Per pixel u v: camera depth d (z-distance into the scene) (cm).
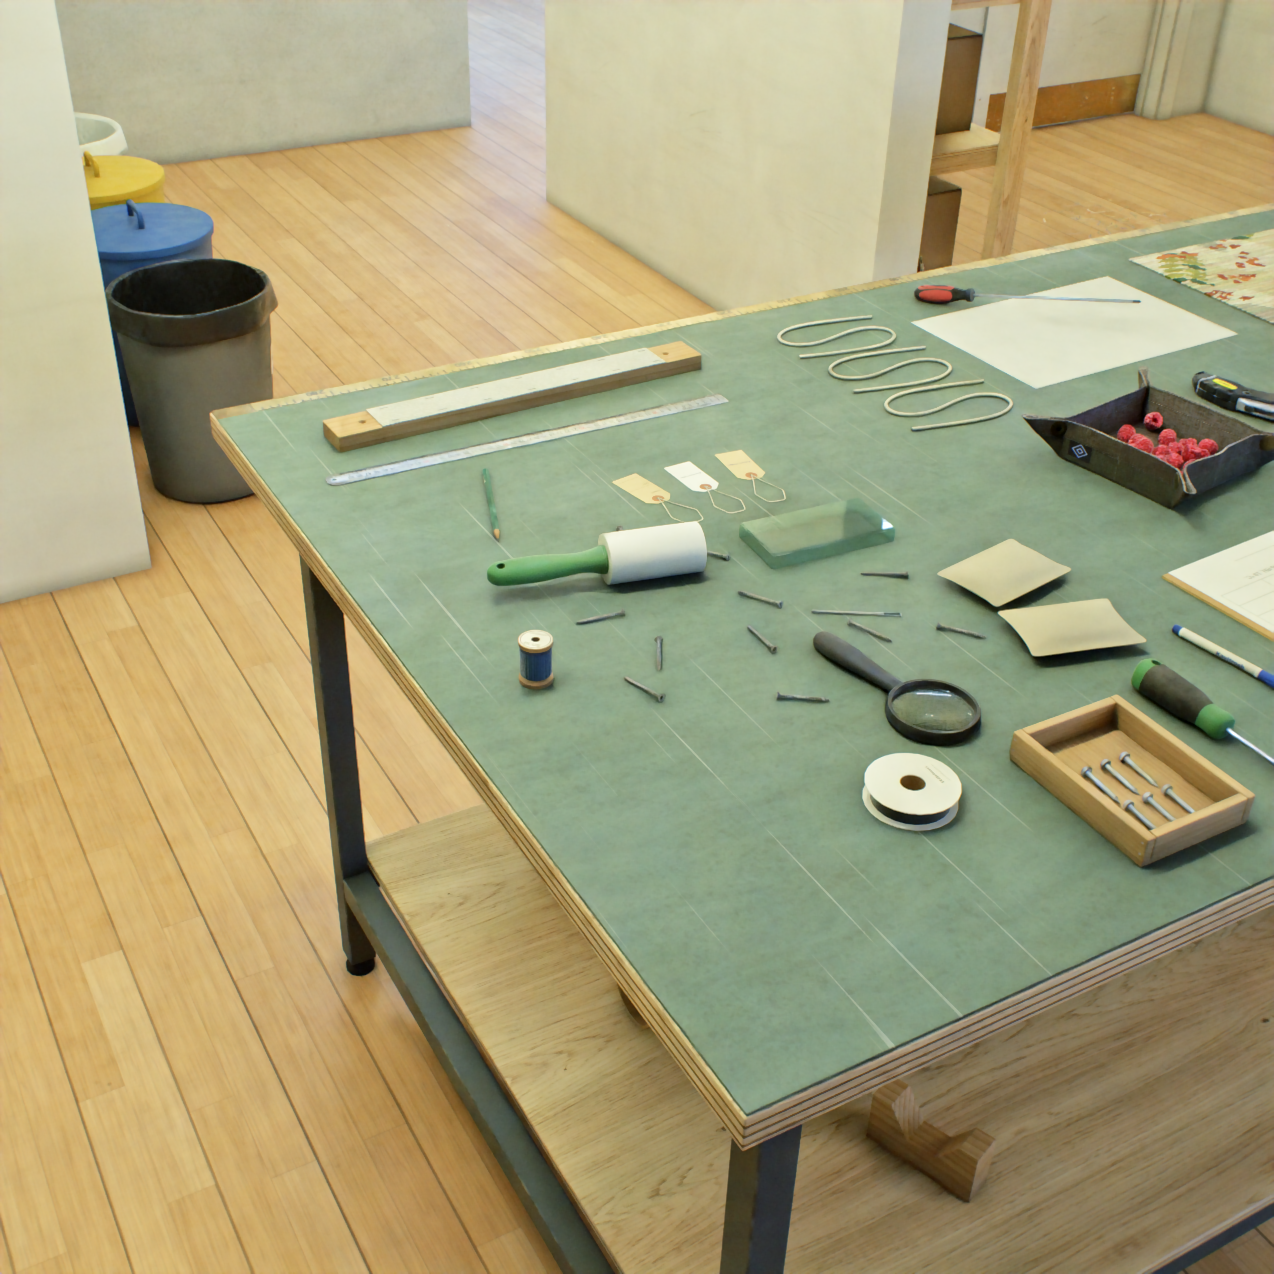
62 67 273.2
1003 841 126.6
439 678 143.7
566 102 506.2
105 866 253.3
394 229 508.9
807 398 196.1
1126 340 214.0
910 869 123.5
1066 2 600.7
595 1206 176.6
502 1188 204.0
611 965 117.5
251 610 317.6
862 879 122.4
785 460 181.8
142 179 398.0
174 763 275.8
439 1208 201.2
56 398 302.0
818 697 141.9
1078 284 231.3
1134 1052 197.4
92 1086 216.2
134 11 529.5
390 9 571.9
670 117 452.6
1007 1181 180.8
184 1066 219.5
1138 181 571.2
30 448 304.4
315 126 579.8
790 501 173.5
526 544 164.3
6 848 256.3
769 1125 104.9
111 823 262.1
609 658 147.0
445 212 524.0
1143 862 123.9
